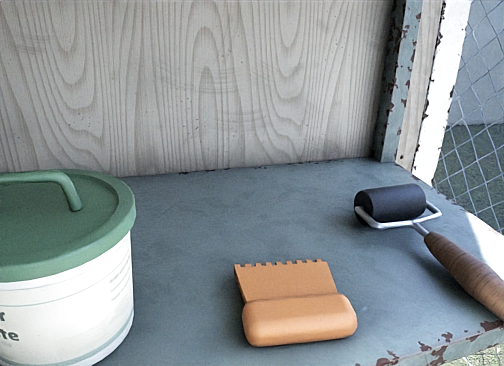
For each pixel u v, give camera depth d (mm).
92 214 283
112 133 568
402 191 486
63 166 568
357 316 353
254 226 484
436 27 640
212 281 390
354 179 614
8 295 236
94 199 302
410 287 390
